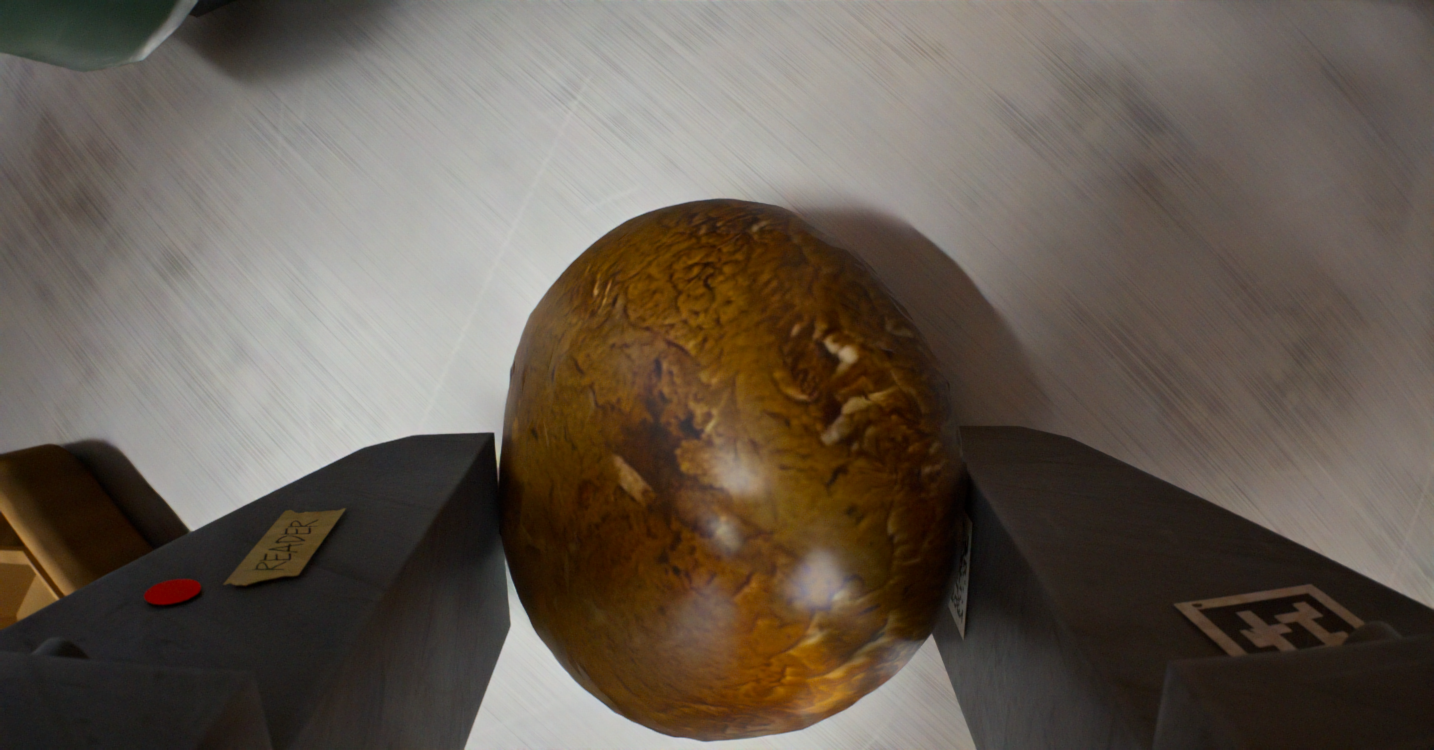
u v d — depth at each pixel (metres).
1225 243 0.134
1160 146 0.133
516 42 0.140
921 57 0.135
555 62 0.140
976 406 0.139
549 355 0.109
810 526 0.096
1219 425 0.136
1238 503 0.137
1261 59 0.130
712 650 0.102
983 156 0.136
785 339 0.099
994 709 0.098
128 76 0.147
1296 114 0.130
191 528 0.153
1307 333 0.133
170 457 0.152
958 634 0.115
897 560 0.100
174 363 0.150
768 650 0.101
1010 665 0.092
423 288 0.145
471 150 0.142
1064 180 0.135
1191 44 0.131
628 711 0.115
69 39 0.105
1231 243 0.133
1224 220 0.133
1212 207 0.133
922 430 0.101
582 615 0.110
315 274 0.146
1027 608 0.087
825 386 0.098
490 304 0.144
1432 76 0.127
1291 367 0.134
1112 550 0.090
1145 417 0.137
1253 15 0.130
